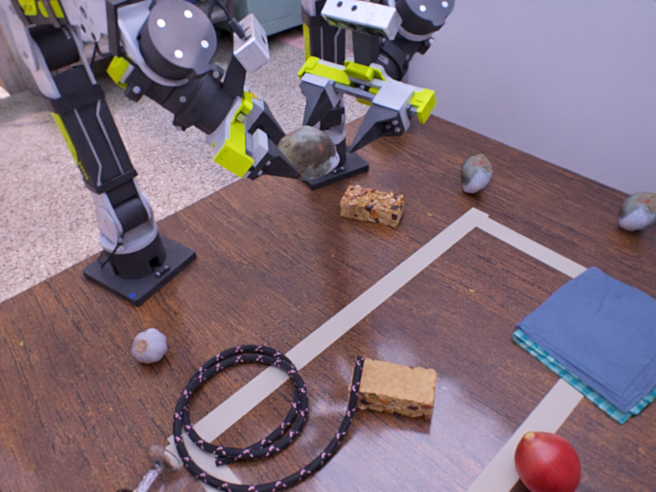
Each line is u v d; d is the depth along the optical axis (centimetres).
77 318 87.1
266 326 84.1
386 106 61.2
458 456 67.0
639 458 65.8
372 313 85.2
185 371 78.4
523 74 109.6
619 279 88.4
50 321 86.9
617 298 82.9
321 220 103.4
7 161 266.6
